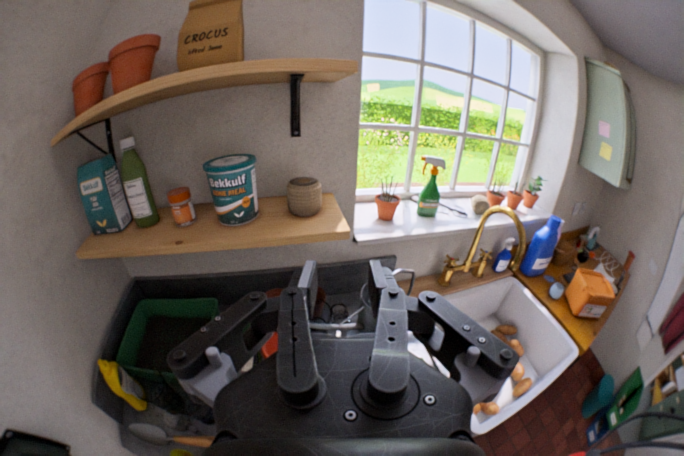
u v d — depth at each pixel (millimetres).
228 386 58
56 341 126
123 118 370
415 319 107
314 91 477
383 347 71
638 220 645
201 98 419
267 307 108
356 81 484
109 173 347
